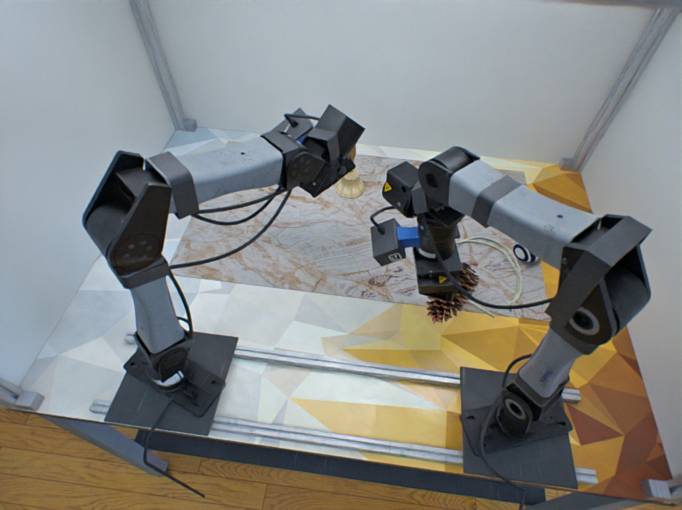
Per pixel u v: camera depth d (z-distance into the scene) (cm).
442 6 94.2
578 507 93.2
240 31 104.5
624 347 88.8
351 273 98.1
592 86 104.2
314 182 69.7
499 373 81.9
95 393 80.0
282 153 59.3
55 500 133.6
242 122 126.3
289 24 101.6
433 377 81.6
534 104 109.9
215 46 108.4
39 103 77.4
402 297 94.5
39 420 147.9
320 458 121.8
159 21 105.1
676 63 85.8
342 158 72.6
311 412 79.0
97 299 92.3
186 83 118.1
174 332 66.1
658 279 83.6
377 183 116.4
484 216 52.4
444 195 57.3
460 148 58.0
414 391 81.9
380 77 109.4
